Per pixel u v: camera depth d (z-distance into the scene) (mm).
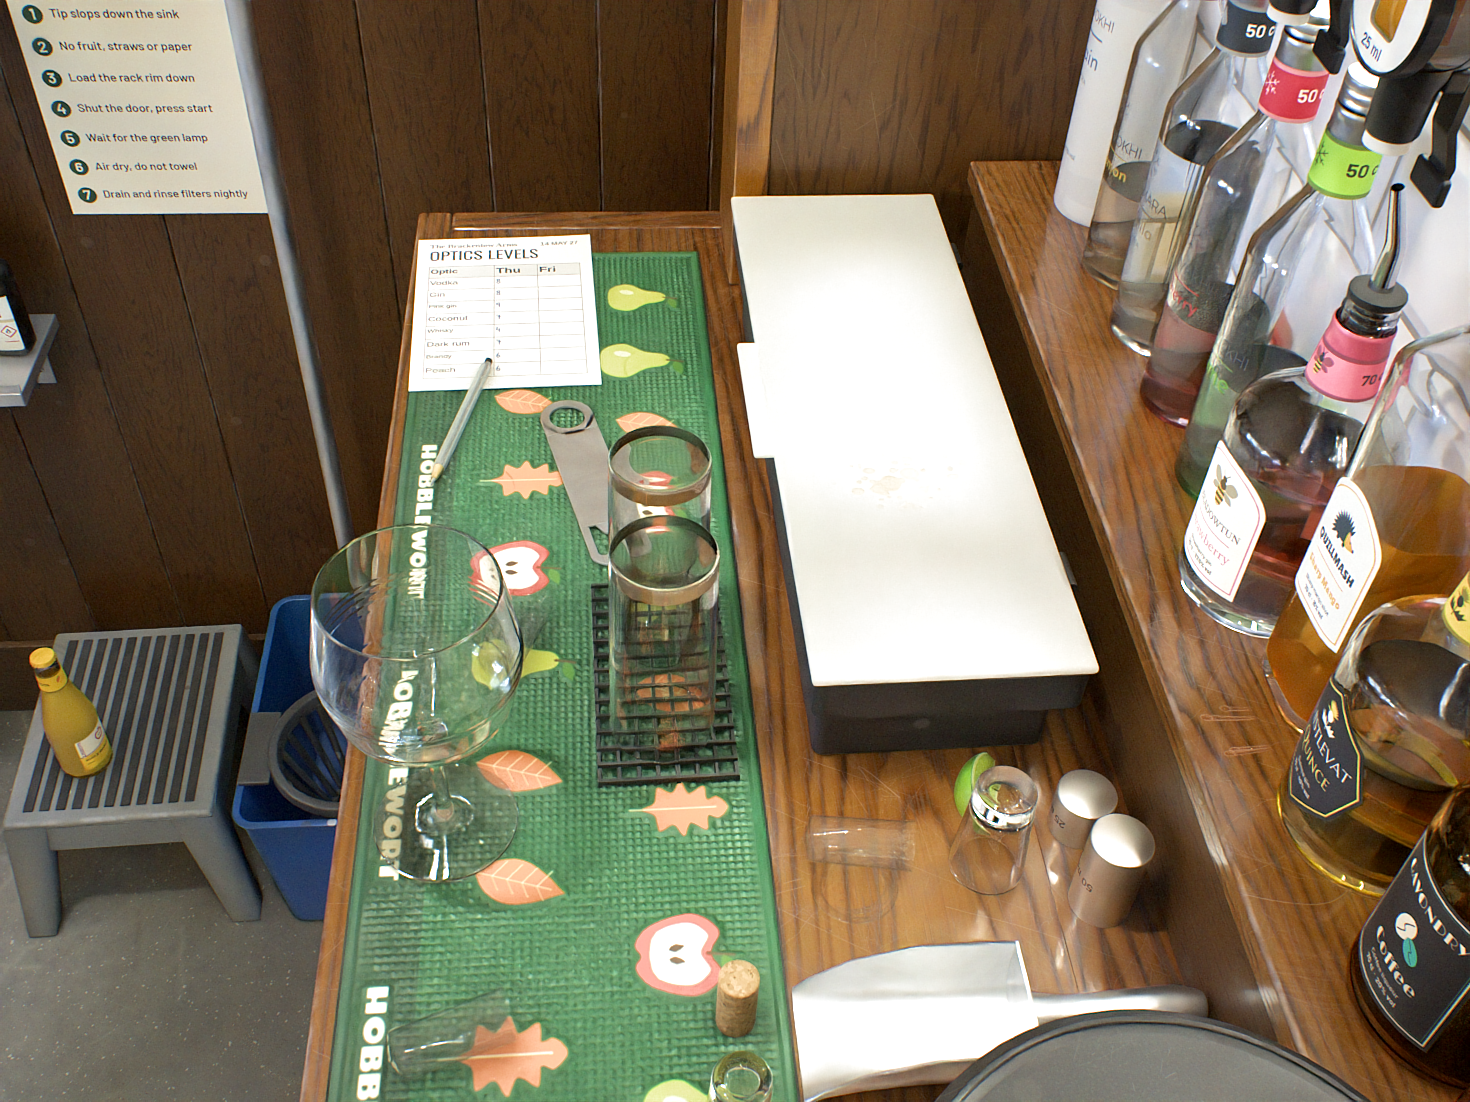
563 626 968
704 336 1198
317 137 1577
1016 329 1092
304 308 1557
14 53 1486
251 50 1353
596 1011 775
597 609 980
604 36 1523
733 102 1170
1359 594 699
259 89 1380
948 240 1135
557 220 1315
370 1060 749
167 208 1621
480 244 1277
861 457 948
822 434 963
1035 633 845
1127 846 792
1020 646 837
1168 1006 756
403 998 775
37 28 1469
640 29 1521
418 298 1216
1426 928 600
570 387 1145
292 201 1628
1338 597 714
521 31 1512
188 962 1893
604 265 1266
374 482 1927
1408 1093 636
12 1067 1784
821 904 828
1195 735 772
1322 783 686
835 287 1082
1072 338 1018
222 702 1920
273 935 1925
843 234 1134
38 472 1870
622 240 1296
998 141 1180
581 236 1291
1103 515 891
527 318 1203
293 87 1535
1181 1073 535
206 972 1884
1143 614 833
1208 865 763
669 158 1628
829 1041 768
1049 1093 527
